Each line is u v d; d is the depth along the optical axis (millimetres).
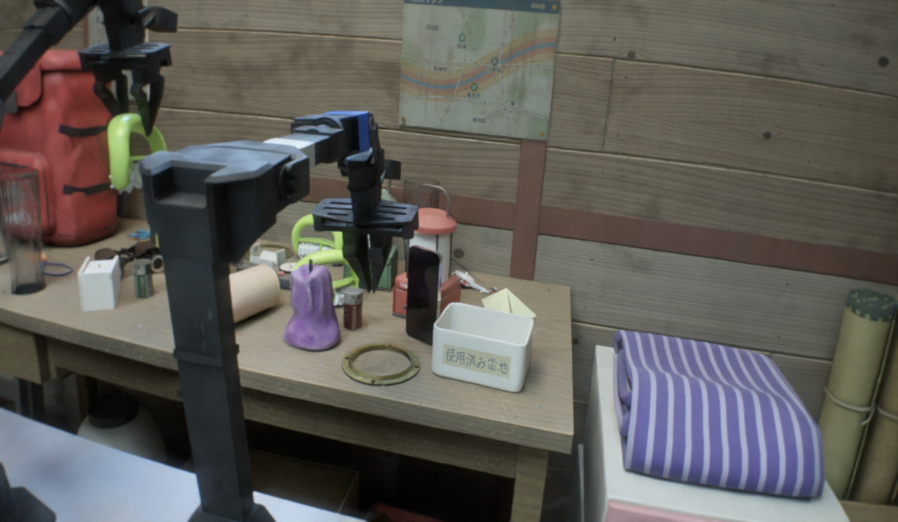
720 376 987
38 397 1573
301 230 1284
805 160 1129
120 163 716
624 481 830
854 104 1085
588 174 1227
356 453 1508
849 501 1106
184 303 376
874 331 1049
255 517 446
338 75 1290
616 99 1182
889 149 1087
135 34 745
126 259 1079
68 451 771
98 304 932
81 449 780
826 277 1170
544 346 972
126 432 1223
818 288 1179
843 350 1106
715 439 821
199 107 1380
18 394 1510
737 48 1111
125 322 907
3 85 558
